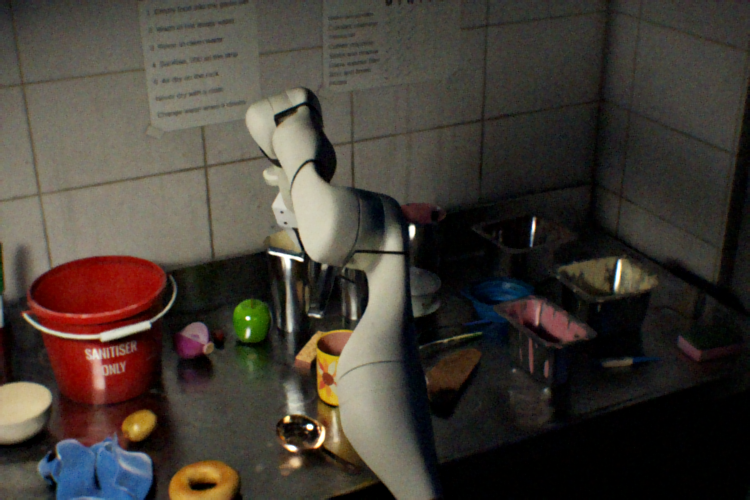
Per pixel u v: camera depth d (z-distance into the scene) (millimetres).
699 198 2047
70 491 1455
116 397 1708
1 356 1714
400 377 1022
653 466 2172
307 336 1910
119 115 1794
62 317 1615
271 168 1575
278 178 1497
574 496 2384
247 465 1558
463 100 2099
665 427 2287
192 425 1654
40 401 1657
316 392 1738
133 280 1815
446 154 2132
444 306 2011
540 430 1627
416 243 1973
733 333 1845
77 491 1459
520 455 1616
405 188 2119
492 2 2040
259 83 1885
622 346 1868
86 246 1860
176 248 1941
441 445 1600
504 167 2212
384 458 992
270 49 1871
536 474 2304
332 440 1614
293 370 1802
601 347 1865
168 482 1523
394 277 1114
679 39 2011
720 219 2005
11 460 1574
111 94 1773
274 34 1863
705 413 2195
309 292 1893
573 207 2322
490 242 2083
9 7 1646
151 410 1694
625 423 1699
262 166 1955
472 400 1713
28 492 1504
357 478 1528
